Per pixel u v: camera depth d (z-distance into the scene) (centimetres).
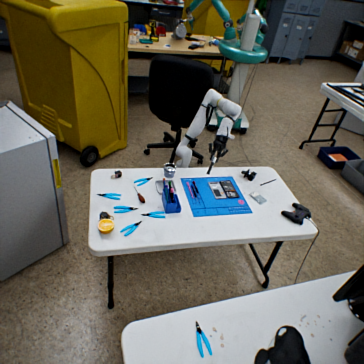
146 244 140.3
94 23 214.6
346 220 272.8
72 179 261.9
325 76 622.6
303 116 443.9
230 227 156.9
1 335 158.7
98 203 156.6
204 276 204.4
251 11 315.3
